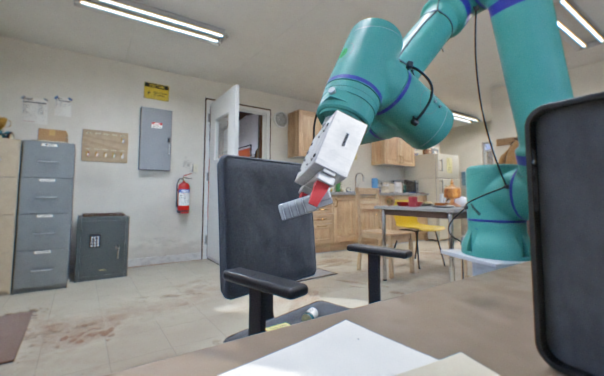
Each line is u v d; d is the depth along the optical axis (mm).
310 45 3330
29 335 1889
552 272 201
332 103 492
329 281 3122
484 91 4748
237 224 942
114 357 1641
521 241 924
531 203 205
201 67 3924
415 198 2902
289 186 1142
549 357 196
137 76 3864
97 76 3627
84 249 3073
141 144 3742
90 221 3113
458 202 3180
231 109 3665
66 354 1668
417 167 6335
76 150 3474
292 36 3144
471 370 186
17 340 1798
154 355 1664
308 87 4624
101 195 3581
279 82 4427
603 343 179
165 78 4048
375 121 617
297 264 1119
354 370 189
